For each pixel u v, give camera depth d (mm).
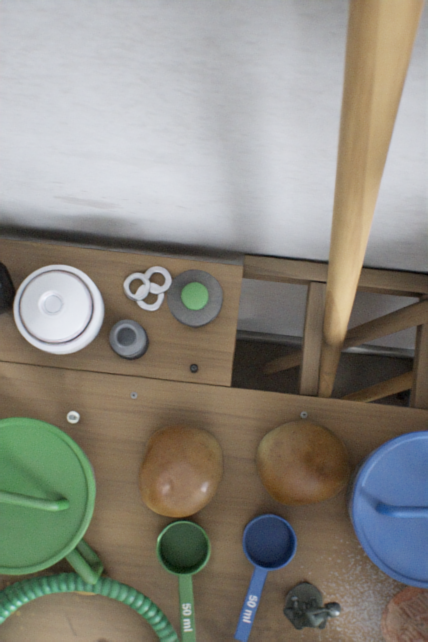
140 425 961
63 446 841
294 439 894
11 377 967
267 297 1315
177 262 982
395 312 1022
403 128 573
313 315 997
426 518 833
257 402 964
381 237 870
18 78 564
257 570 911
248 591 909
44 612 938
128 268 981
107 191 815
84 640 935
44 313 874
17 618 937
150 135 645
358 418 962
